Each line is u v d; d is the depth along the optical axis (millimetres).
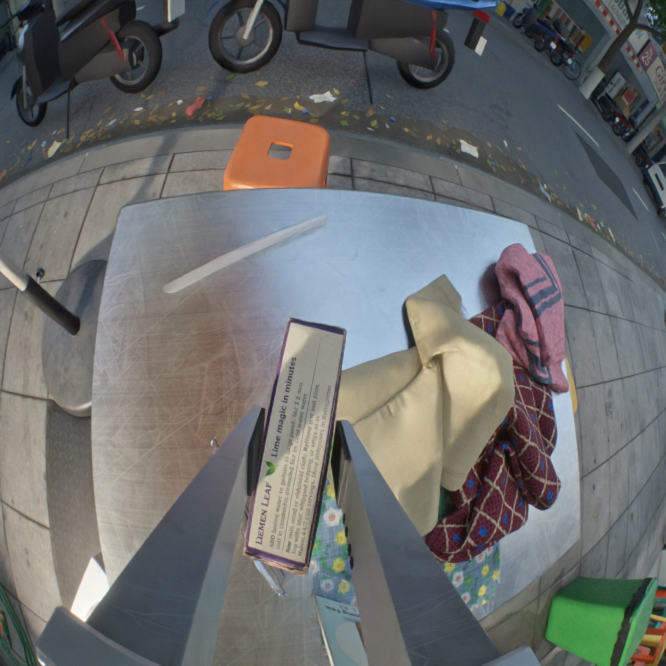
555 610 761
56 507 524
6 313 585
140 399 246
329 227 346
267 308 302
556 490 258
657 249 3360
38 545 443
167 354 265
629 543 1010
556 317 363
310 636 223
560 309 385
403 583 50
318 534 253
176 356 267
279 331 299
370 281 339
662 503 1248
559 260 1348
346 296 327
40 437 561
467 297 369
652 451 1302
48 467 549
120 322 258
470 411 278
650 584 377
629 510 1069
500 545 290
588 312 1320
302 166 642
